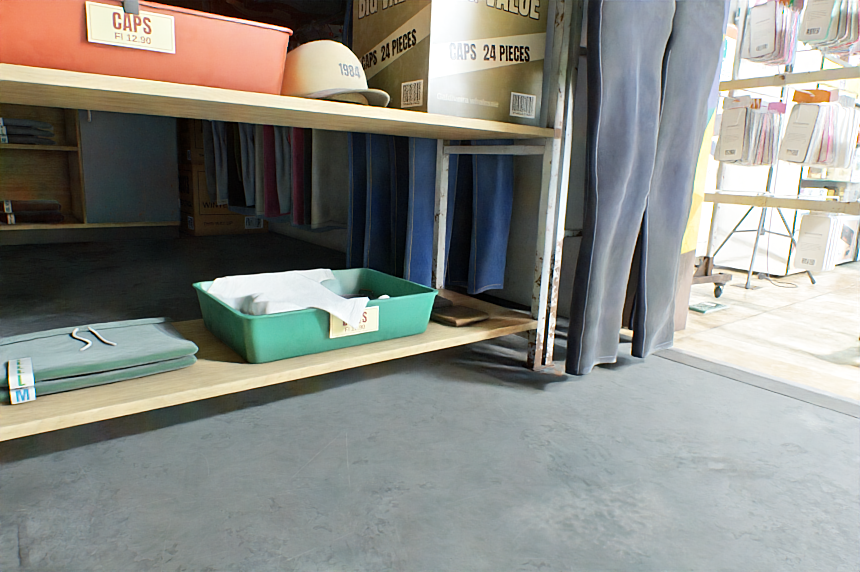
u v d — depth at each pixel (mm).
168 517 704
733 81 1637
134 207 2942
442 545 676
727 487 830
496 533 703
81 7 670
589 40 977
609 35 972
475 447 920
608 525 728
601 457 904
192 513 714
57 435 895
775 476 867
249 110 867
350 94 991
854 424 1069
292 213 2266
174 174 3034
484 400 1110
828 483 852
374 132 1299
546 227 1227
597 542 693
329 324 978
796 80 1488
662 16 1051
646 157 1074
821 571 655
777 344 1585
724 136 1855
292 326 932
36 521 683
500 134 1174
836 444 983
